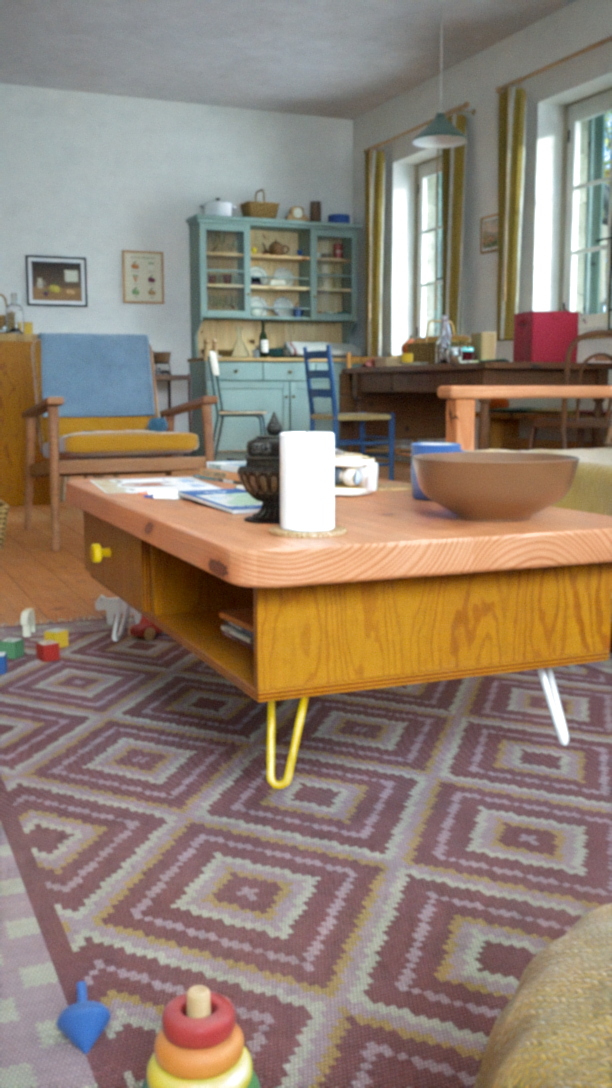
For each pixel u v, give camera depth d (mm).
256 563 1231
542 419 5586
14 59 7998
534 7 6938
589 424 5468
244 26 7286
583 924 637
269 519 1472
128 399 4748
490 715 2018
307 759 1780
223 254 9206
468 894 1302
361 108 9413
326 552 1253
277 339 9768
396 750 1824
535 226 7357
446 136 6935
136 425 4756
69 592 3290
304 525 1337
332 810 1564
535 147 7303
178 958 1157
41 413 4400
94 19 7141
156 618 1735
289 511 1342
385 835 1476
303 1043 1006
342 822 1520
